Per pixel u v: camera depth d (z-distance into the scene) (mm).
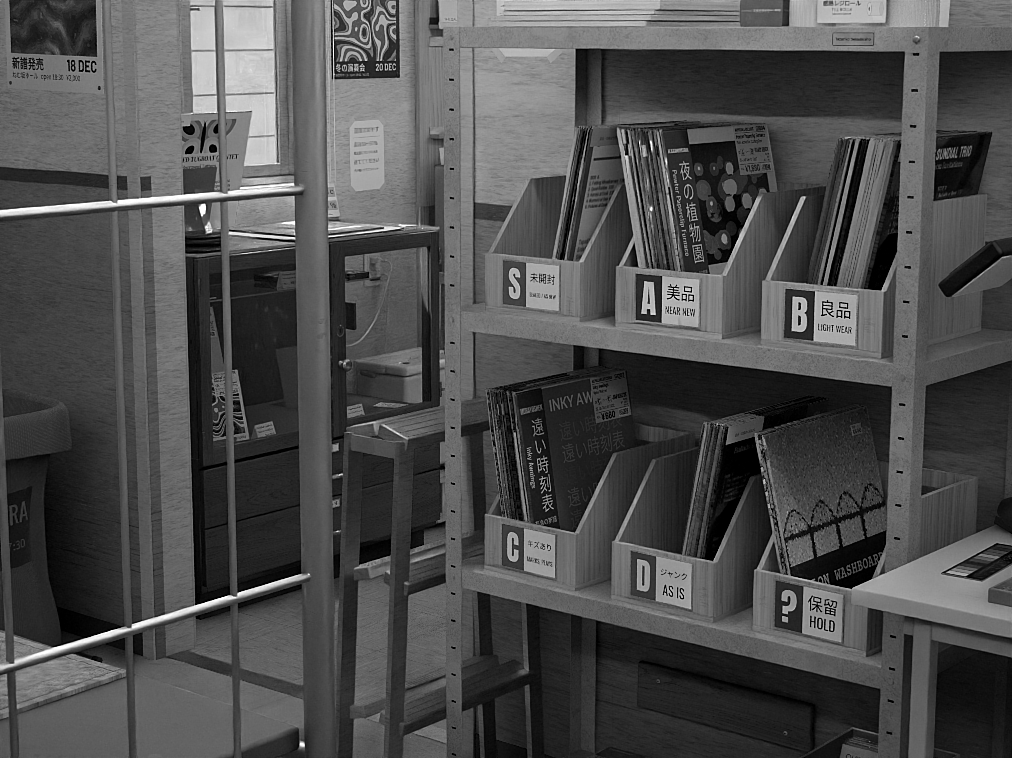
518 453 3303
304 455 1471
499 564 3347
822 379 3327
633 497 3337
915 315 2740
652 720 3671
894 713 2853
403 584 3417
